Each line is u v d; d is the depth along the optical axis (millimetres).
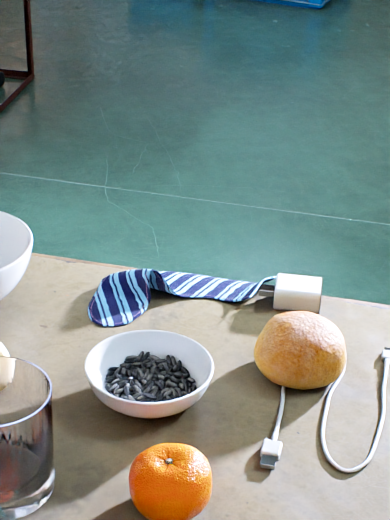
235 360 909
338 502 756
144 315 967
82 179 2961
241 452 802
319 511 748
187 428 825
